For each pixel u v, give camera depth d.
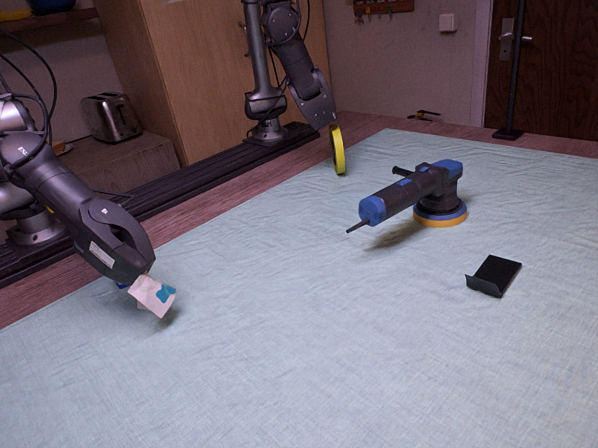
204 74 1.836
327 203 0.960
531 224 0.772
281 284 0.727
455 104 1.860
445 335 0.577
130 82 2.013
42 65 1.901
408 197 0.729
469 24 1.666
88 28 1.976
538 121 1.646
